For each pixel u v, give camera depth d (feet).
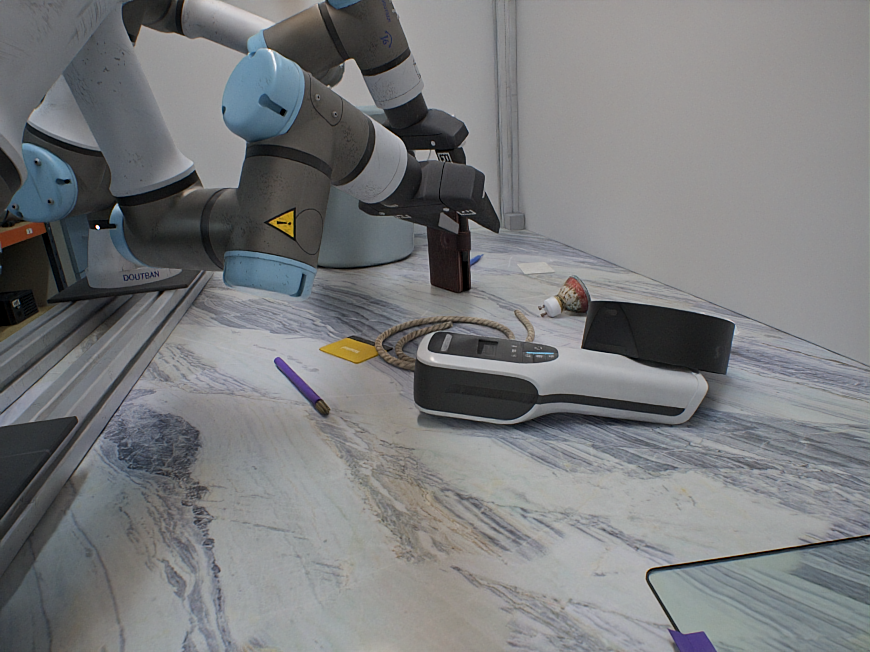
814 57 1.627
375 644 0.814
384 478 1.219
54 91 1.937
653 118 2.449
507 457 1.269
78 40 0.802
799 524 0.996
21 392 1.757
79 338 2.229
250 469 1.282
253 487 1.214
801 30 1.656
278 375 1.799
